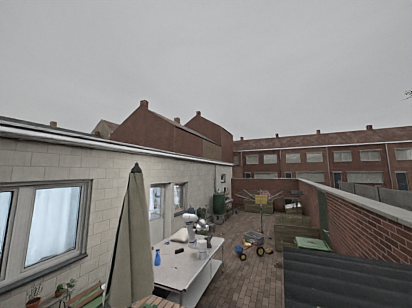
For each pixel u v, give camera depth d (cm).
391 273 74.2
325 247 291.8
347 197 230.0
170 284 232.7
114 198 335.7
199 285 305.3
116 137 1653.1
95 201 301.4
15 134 209.1
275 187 995.2
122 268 135.3
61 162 258.4
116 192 340.6
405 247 129.9
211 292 318.9
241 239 571.5
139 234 145.8
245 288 329.5
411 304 57.7
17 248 220.1
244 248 502.8
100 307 288.8
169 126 1402.5
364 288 64.0
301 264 80.2
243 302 294.7
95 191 302.4
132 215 147.3
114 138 1663.3
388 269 75.8
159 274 255.6
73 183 278.8
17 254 219.9
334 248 312.6
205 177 741.7
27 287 221.1
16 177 215.9
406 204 429.7
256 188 1038.1
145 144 1487.3
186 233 379.3
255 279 356.8
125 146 366.8
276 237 483.6
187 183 604.1
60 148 258.2
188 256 310.2
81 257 273.2
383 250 158.4
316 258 85.5
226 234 619.2
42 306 217.8
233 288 329.3
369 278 70.1
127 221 144.5
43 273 233.1
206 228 331.3
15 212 220.0
